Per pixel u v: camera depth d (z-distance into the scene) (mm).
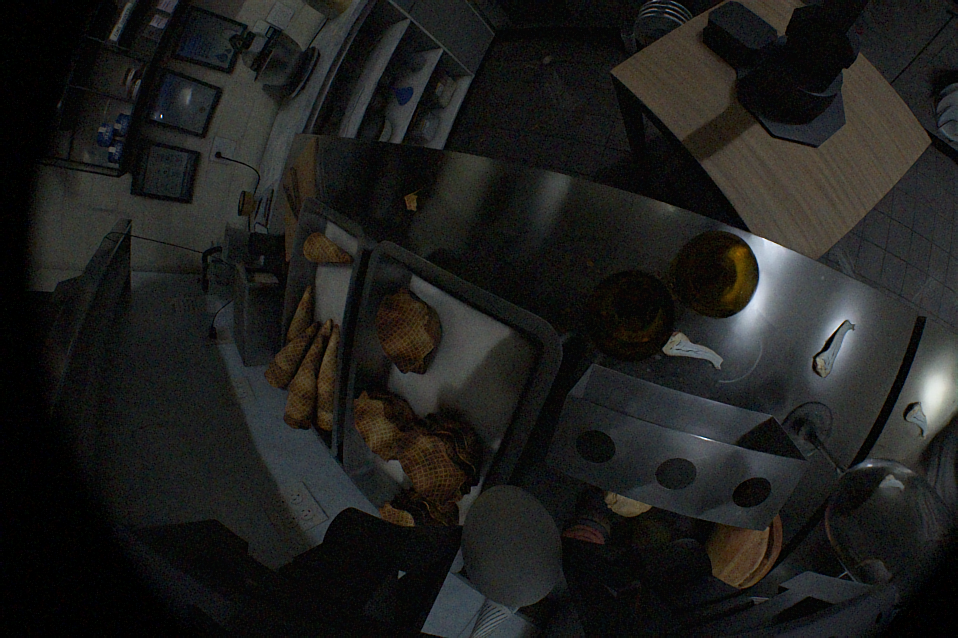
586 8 1052
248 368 602
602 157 1250
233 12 537
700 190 851
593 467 212
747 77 346
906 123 213
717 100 377
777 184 338
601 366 314
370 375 435
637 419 202
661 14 799
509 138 1457
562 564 82
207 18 449
